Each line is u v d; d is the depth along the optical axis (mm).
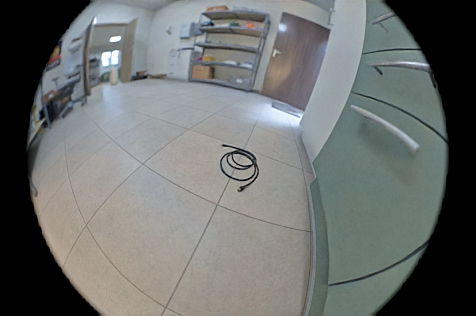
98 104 728
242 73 2340
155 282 112
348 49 241
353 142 199
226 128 722
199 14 1530
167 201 292
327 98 470
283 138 801
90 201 161
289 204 377
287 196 405
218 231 266
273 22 1430
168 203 288
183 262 178
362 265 53
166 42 2114
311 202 387
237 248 238
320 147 463
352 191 164
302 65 1716
